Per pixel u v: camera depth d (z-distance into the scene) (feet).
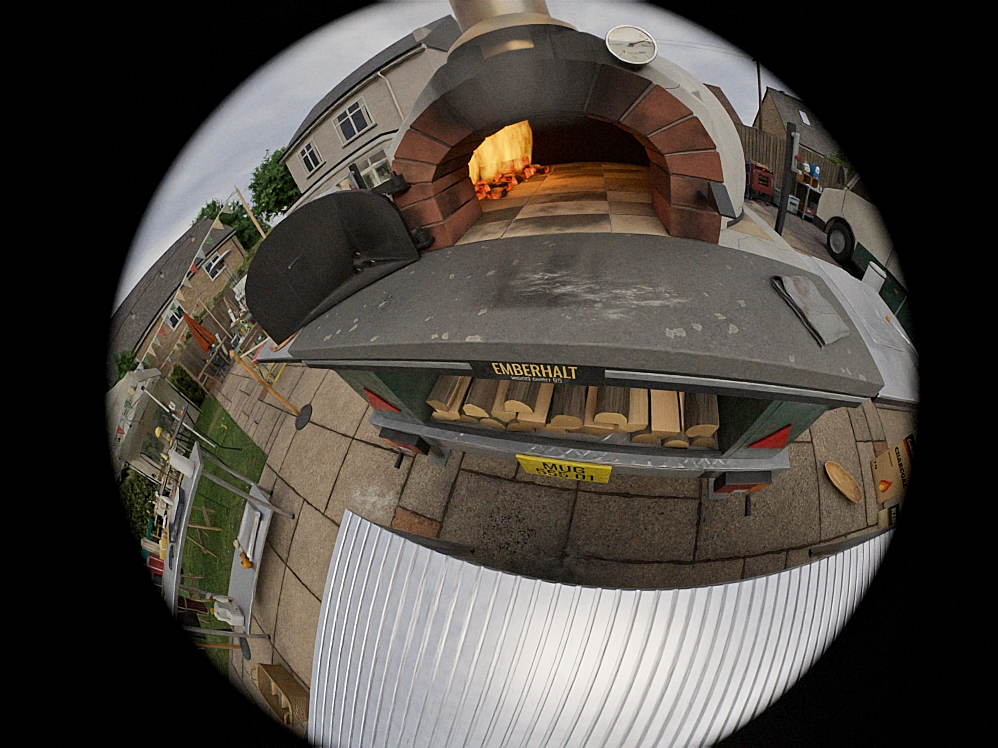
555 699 0.680
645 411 2.156
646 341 0.879
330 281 1.654
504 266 1.396
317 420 6.082
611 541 3.153
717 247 1.146
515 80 0.686
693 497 3.120
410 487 4.369
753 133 5.760
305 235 1.286
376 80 9.563
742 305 0.858
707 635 0.676
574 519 3.485
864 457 1.634
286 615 2.827
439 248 1.832
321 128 13.209
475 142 1.354
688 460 2.029
